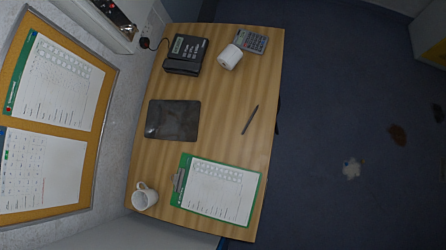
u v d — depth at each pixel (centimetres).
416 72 135.0
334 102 143.3
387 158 129.9
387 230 120.3
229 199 70.7
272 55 77.5
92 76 51.7
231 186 71.4
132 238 58.3
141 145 79.3
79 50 44.4
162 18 85.3
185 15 110.8
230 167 72.5
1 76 24.1
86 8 36.1
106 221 67.4
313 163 138.9
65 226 46.4
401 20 141.8
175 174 74.0
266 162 71.4
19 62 27.6
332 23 153.6
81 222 53.6
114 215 72.8
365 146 134.5
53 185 41.3
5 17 21.8
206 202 71.7
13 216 28.2
